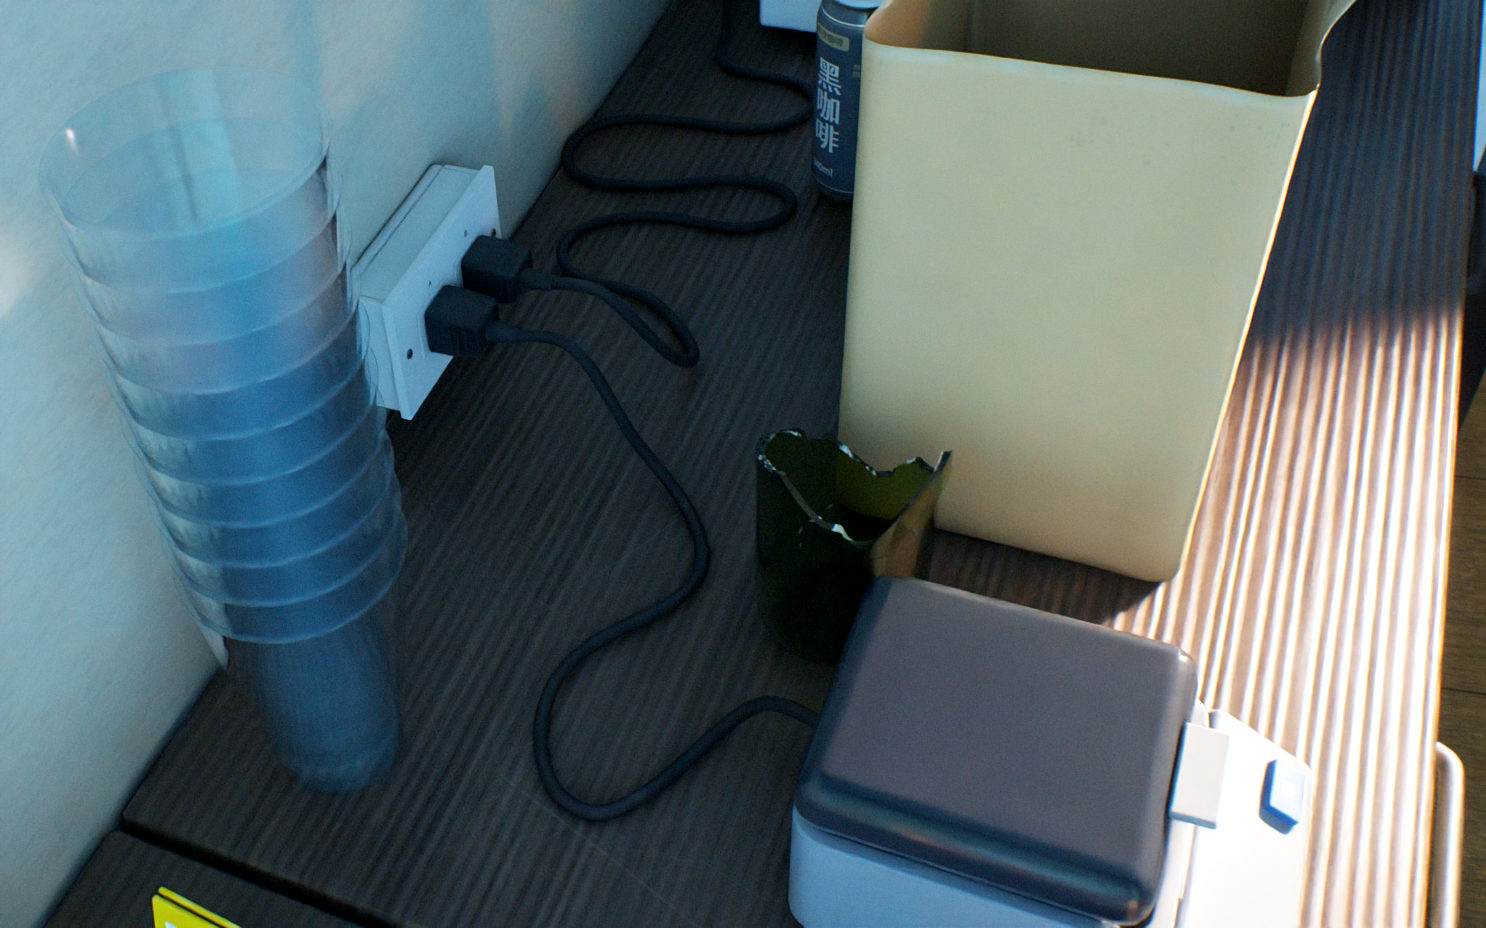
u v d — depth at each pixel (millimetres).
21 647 644
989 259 672
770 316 915
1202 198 613
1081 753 576
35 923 696
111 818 733
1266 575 745
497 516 829
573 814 695
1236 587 742
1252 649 717
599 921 661
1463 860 1577
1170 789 566
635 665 751
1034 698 595
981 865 561
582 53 1054
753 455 839
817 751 592
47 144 592
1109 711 587
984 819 562
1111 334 670
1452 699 1706
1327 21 614
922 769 579
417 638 778
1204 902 570
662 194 1009
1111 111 607
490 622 780
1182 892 568
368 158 819
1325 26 614
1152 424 689
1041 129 624
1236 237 616
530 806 704
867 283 705
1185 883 574
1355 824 652
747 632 757
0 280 585
